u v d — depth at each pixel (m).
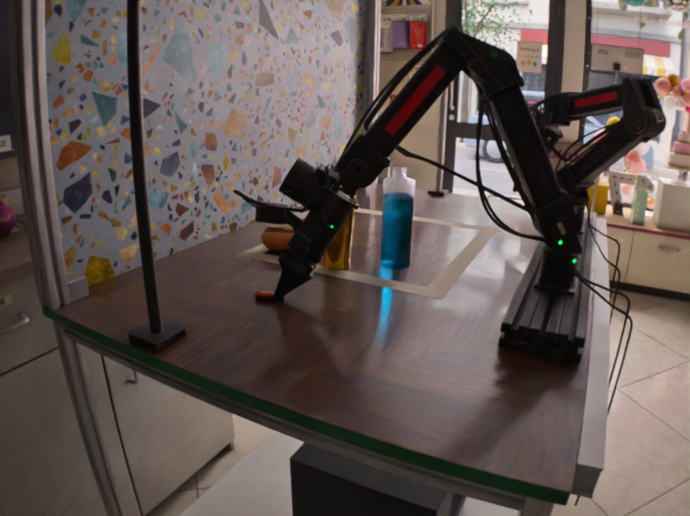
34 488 0.932
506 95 0.699
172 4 0.913
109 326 0.718
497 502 0.467
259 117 1.238
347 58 1.588
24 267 0.869
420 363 0.650
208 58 1.038
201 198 1.101
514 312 0.708
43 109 0.682
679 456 1.554
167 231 1.024
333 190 0.778
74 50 0.745
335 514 0.952
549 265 0.783
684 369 2.140
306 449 0.992
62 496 1.005
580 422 0.517
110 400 1.143
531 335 0.664
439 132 1.635
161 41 0.912
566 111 1.086
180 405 1.372
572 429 0.506
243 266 0.985
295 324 0.752
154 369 0.682
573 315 0.712
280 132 1.330
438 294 0.871
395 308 0.814
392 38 3.809
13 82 0.657
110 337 0.688
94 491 1.098
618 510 1.350
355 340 0.708
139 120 0.593
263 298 0.836
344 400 0.568
